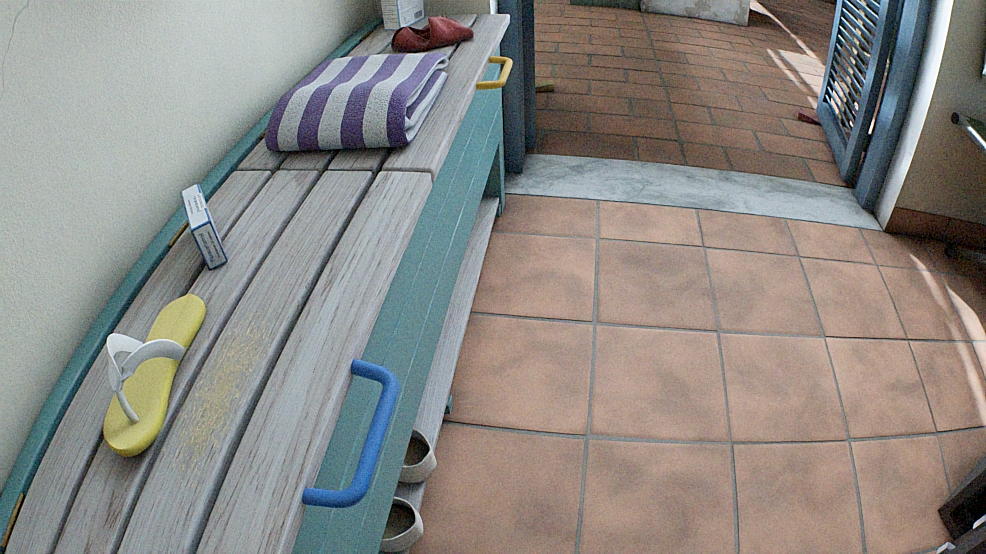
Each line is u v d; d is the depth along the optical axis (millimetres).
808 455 751
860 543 609
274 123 591
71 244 379
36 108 307
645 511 723
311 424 335
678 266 1110
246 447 320
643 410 860
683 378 901
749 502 708
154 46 453
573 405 876
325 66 699
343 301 420
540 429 846
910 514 618
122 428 308
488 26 924
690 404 859
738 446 786
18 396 304
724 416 834
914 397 791
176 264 465
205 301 425
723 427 818
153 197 499
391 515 679
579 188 1333
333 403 351
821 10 3092
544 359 952
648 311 1022
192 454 313
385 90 588
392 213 502
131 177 459
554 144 1502
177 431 326
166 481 295
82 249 395
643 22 2428
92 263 411
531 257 1153
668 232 1195
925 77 897
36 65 294
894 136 1069
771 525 671
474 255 1089
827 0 3358
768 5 2958
